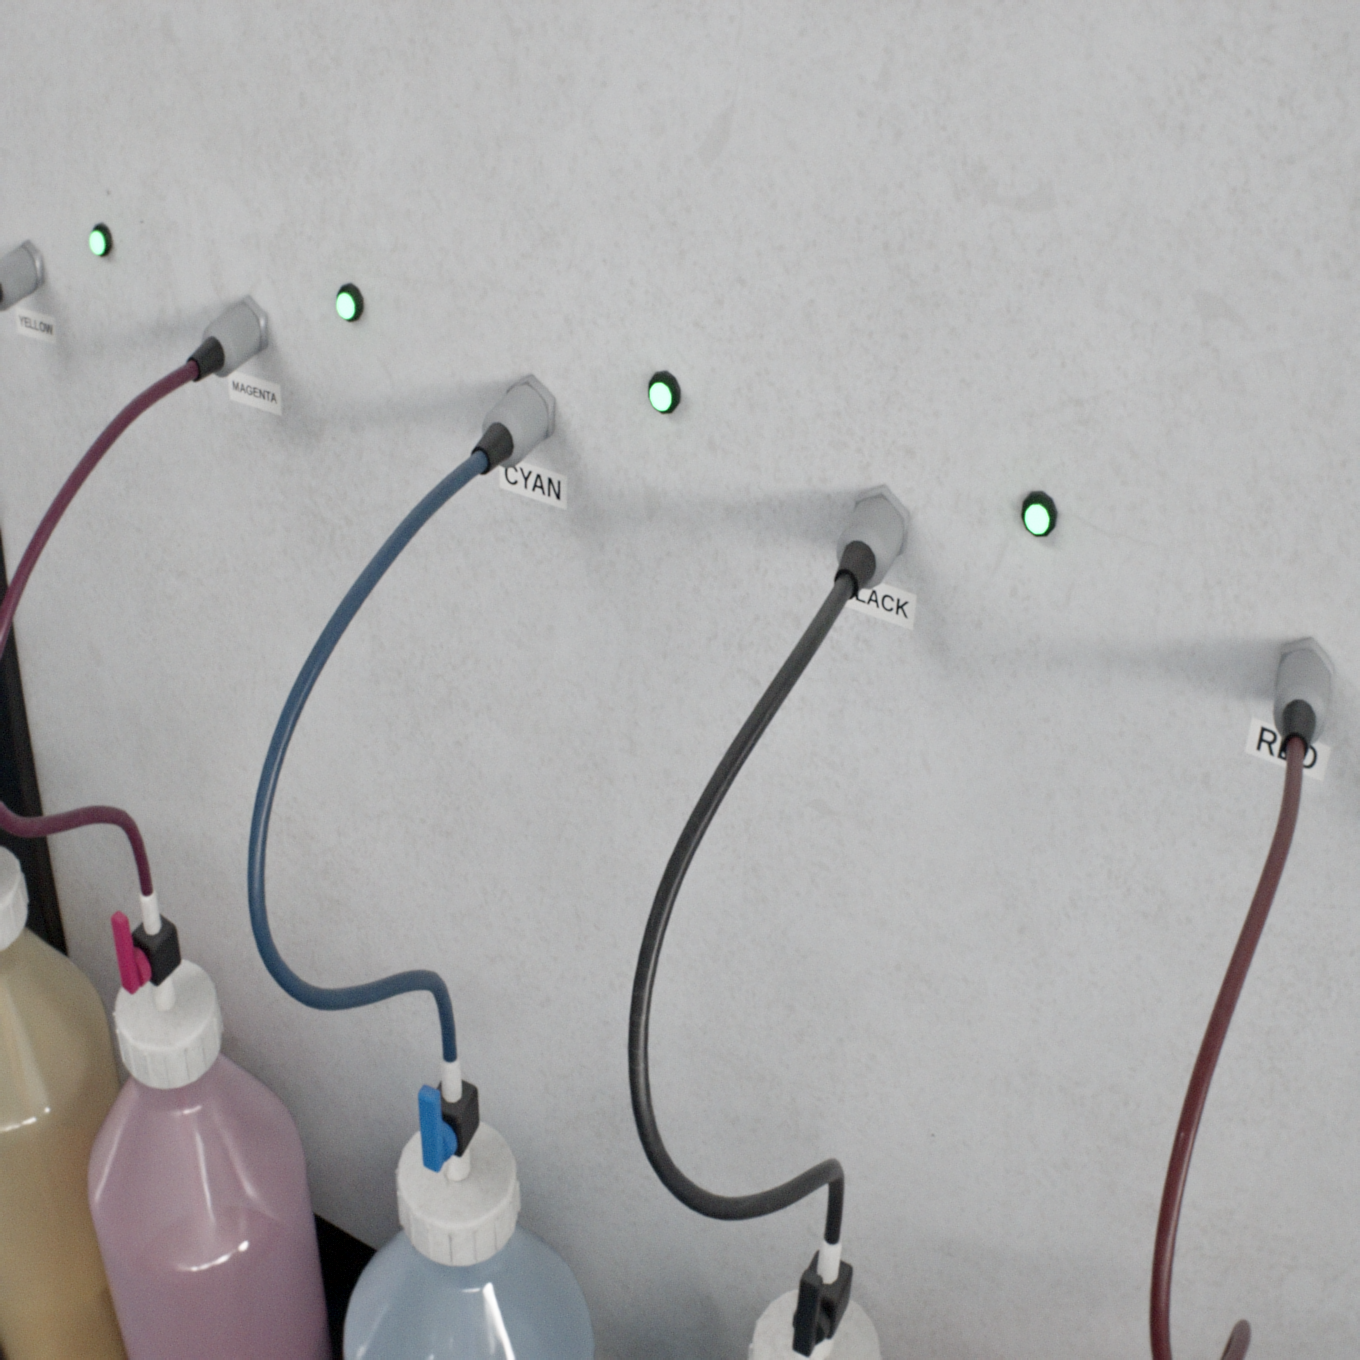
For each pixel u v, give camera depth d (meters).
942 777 0.578
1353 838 0.514
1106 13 0.448
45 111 0.643
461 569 0.637
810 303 0.529
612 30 0.519
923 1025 0.626
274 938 0.783
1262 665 0.506
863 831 0.602
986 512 0.530
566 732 0.646
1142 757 0.539
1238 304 0.464
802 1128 0.675
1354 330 0.450
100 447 0.557
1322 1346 0.601
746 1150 0.695
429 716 0.676
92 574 0.742
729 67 0.507
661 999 0.681
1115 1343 0.648
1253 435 0.478
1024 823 0.570
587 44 0.525
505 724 0.659
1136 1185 0.611
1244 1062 0.567
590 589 0.614
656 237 0.544
